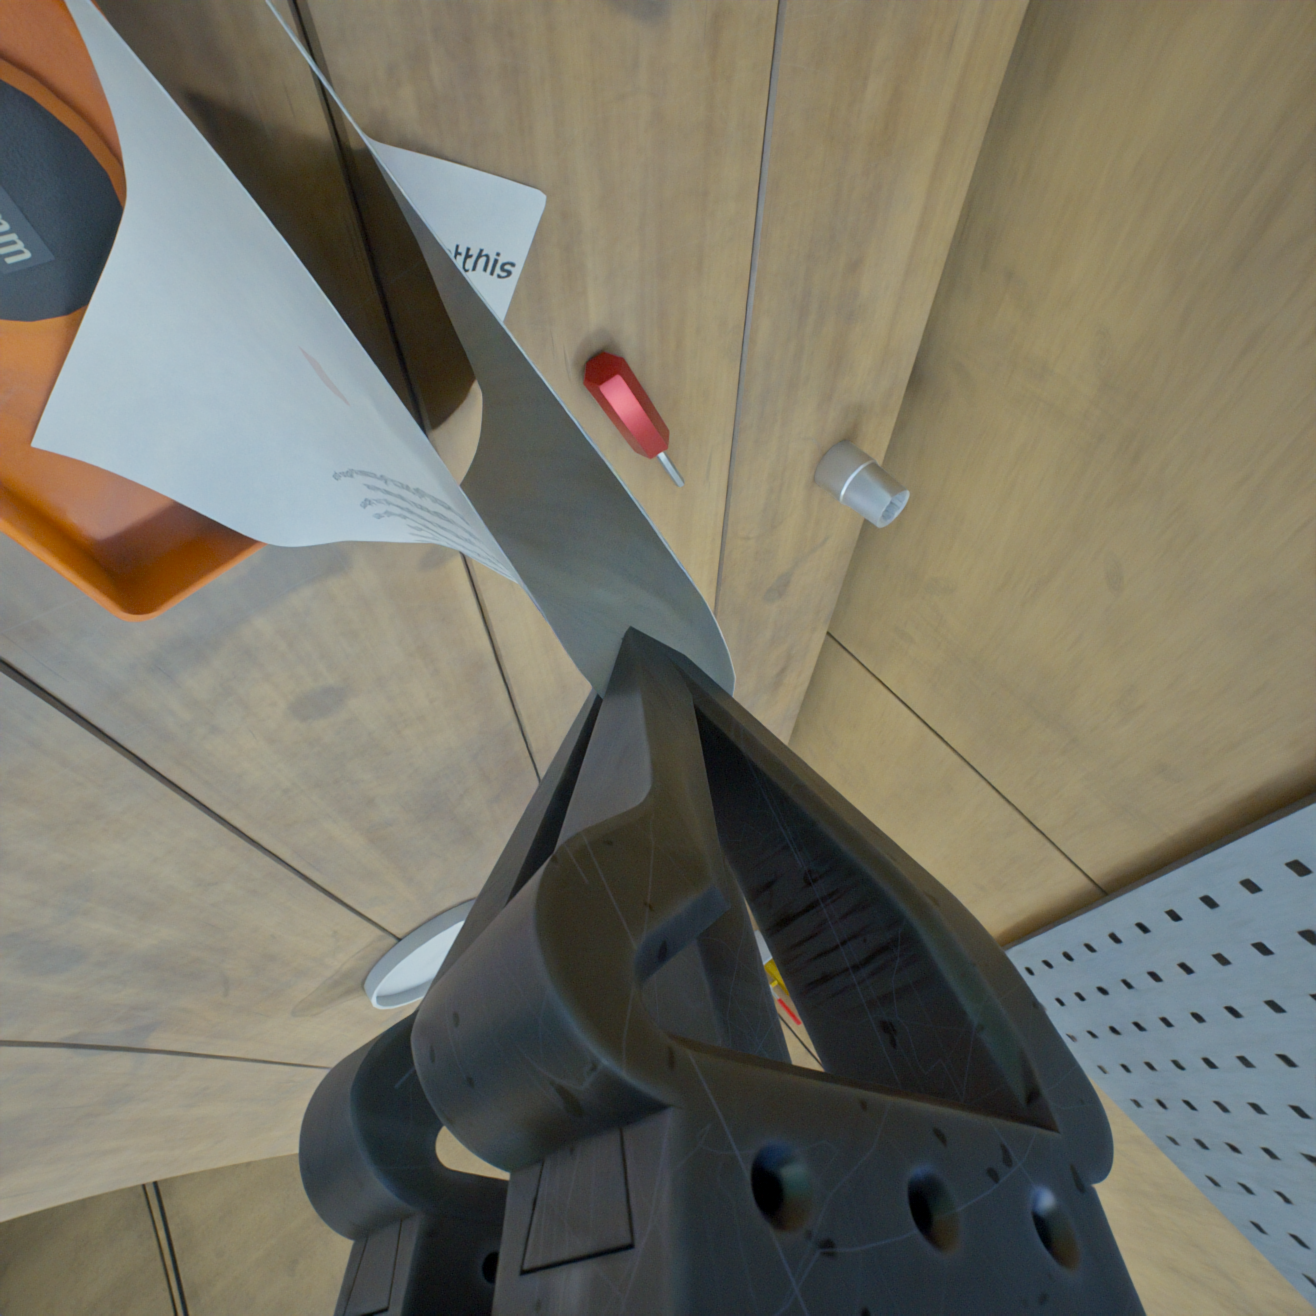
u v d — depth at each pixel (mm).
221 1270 1183
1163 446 326
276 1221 1222
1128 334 311
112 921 277
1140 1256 824
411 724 325
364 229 171
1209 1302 746
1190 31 240
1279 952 401
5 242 121
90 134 121
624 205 211
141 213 106
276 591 226
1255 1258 626
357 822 351
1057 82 278
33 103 114
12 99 112
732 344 288
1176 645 375
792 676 643
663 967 91
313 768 299
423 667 303
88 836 238
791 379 331
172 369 145
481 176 176
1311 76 224
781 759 86
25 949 255
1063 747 489
